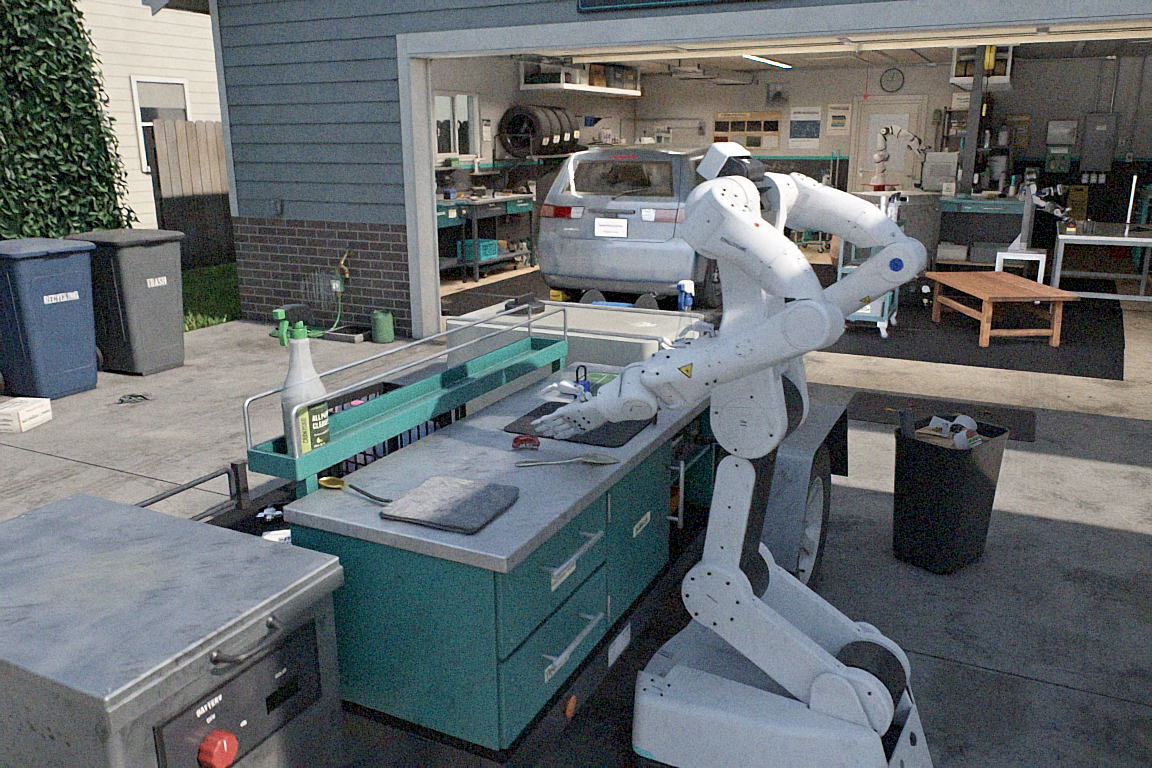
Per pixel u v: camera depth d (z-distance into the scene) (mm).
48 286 5393
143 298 5976
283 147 7343
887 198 8799
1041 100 12175
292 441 1668
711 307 8245
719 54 8213
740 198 1663
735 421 1875
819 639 2072
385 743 1690
